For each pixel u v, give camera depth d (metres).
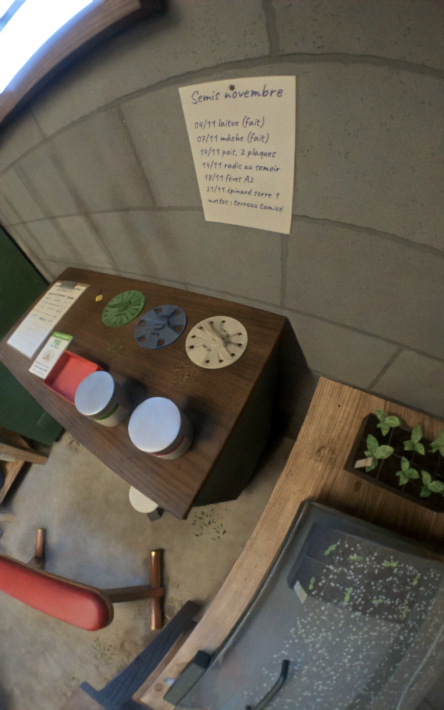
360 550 0.335
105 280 0.700
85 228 0.563
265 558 0.409
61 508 1.270
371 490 0.432
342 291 0.366
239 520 1.104
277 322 0.486
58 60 0.155
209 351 0.476
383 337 0.393
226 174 0.291
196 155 0.282
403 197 0.202
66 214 0.543
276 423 1.160
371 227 0.256
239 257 0.422
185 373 0.465
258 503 1.133
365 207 0.239
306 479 0.478
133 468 0.385
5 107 0.235
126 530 1.157
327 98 0.157
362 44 0.093
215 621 0.350
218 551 1.037
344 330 0.436
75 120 0.282
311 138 0.203
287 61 0.139
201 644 0.323
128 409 0.436
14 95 0.211
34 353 0.593
